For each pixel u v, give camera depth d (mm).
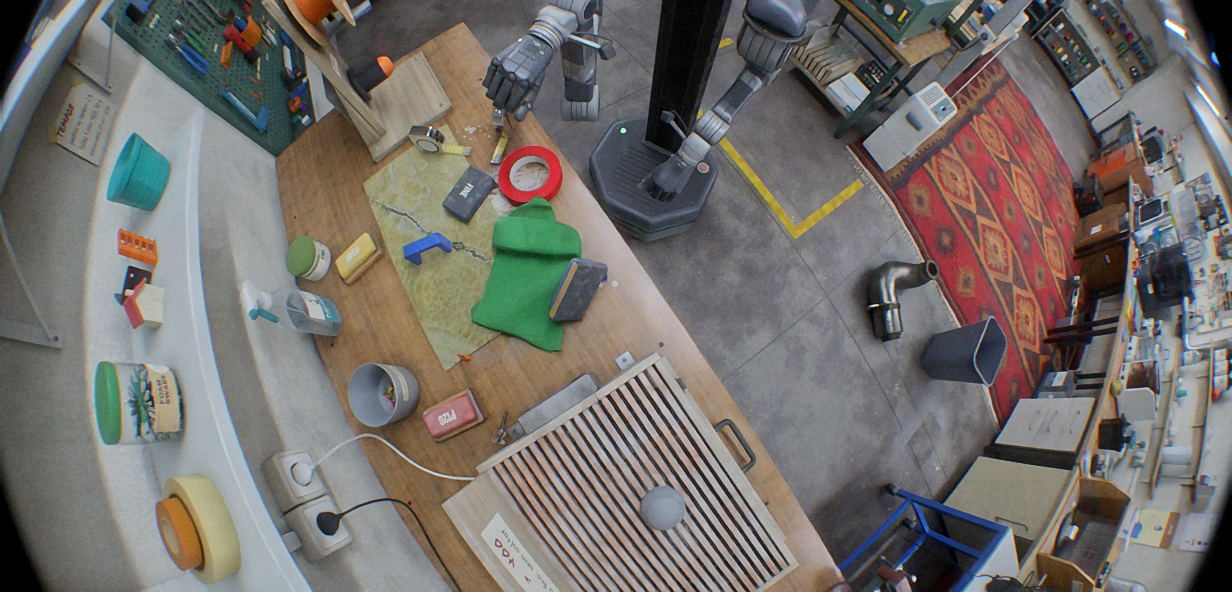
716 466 473
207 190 448
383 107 715
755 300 1560
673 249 1602
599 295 649
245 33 614
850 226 1631
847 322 1541
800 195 1658
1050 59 2259
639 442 579
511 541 396
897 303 1404
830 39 1567
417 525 565
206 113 469
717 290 1568
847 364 1504
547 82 1779
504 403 613
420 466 586
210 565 131
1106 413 698
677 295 1564
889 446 1425
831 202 1652
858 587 1281
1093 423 709
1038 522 681
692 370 624
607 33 1853
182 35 338
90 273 142
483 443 599
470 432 603
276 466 357
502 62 474
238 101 569
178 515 127
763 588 432
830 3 1984
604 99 1754
